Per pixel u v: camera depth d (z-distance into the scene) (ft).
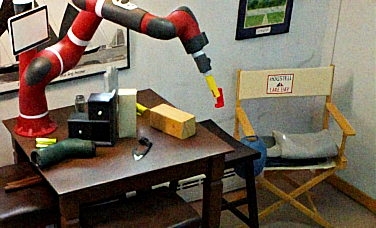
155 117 10.166
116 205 9.571
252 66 12.899
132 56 11.844
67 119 10.783
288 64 13.192
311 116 14.088
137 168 9.258
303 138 12.465
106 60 11.655
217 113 13.149
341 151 11.999
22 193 10.010
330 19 12.905
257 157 10.454
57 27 11.029
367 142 12.802
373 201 12.982
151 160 9.426
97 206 9.575
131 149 9.751
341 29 12.700
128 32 11.516
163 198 9.583
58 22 10.993
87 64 11.560
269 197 13.828
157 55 12.018
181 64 12.294
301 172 14.599
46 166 9.417
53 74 9.831
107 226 9.064
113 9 8.533
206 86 12.738
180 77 12.425
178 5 11.680
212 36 12.241
